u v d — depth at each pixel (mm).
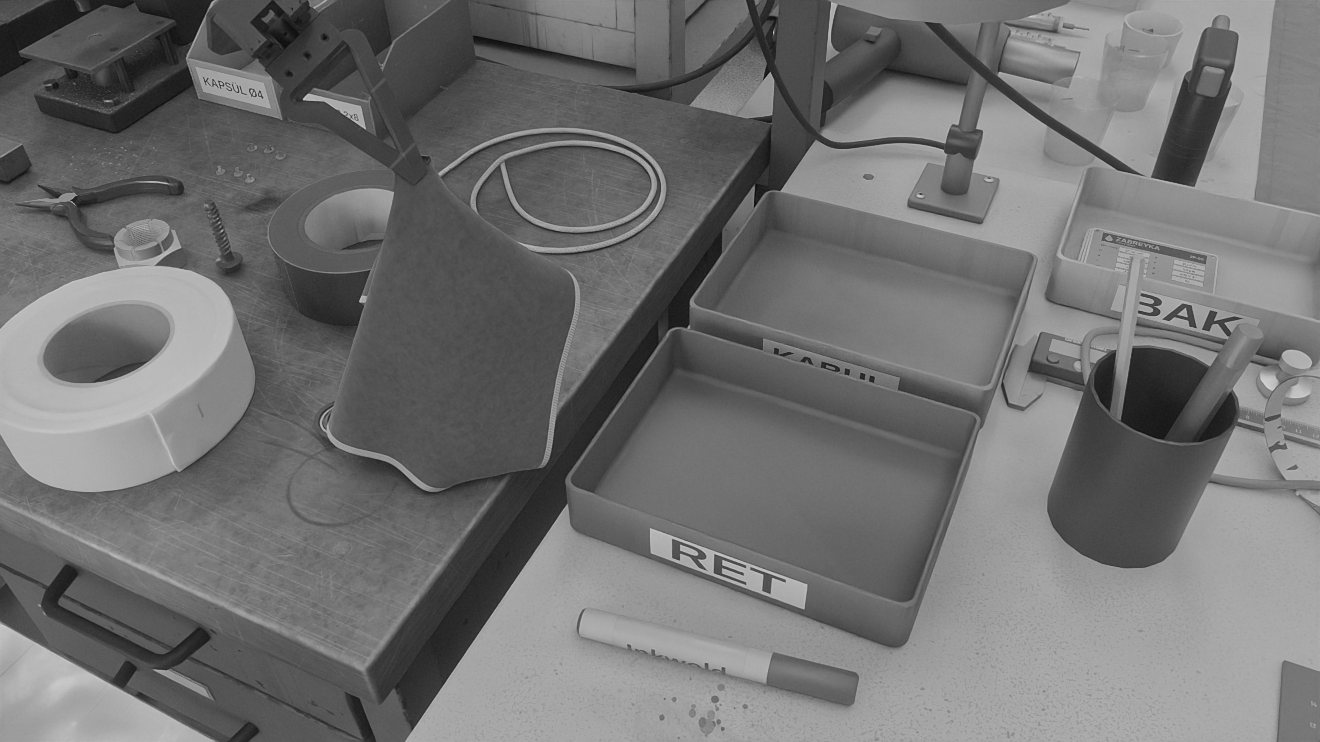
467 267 594
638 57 1030
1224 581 597
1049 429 684
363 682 580
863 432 682
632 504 643
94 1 1130
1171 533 589
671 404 703
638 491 650
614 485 654
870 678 559
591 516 613
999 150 1015
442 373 615
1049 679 556
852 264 806
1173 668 558
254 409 712
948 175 853
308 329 769
